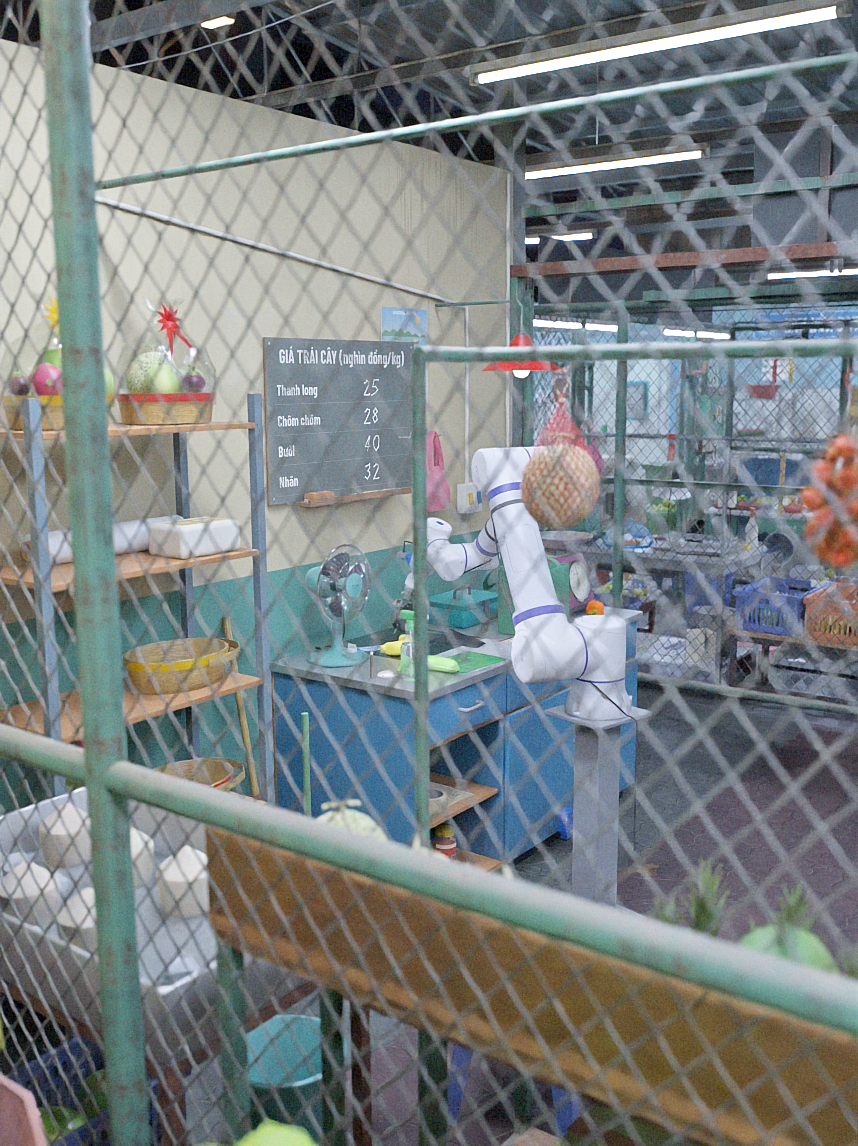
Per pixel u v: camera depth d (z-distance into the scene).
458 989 1.390
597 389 13.512
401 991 1.448
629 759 4.628
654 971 1.120
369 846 1.336
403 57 10.653
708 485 5.953
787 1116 1.148
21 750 1.733
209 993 1.904
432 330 4.401
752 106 11.362
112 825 1.632
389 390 4.190
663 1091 1.233
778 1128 1.118
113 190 3.150
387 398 4.185
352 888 1.419
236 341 3.580
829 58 1.877
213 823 1.485
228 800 1.482
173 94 3.284
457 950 1.382
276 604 3.842
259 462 3.186
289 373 3.757
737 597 6.002
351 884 1.474
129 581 3.330
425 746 2.074
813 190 4.163
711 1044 1.189
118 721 1.620
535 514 2.062
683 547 6.410
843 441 1.743
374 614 4.278
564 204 4.707
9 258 1.657
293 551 3.887
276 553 3.820
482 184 4.576
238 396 3.610
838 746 1.024
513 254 4.809
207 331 3.479
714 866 4.051
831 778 4.928
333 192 3.873
